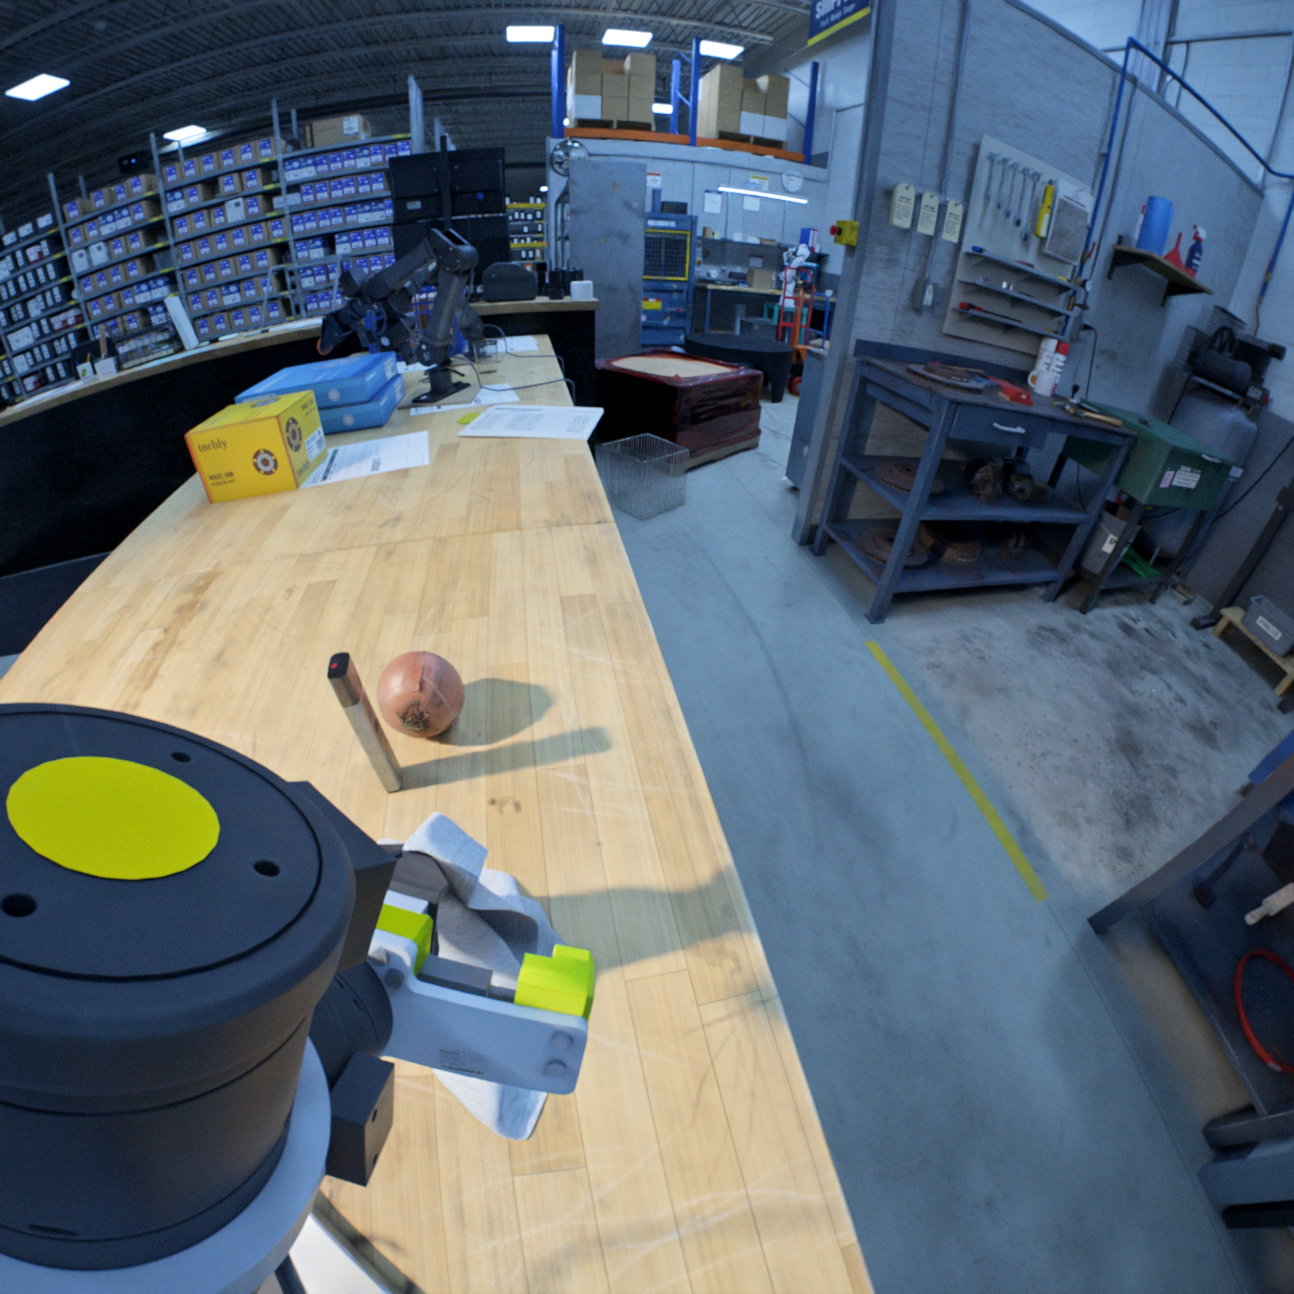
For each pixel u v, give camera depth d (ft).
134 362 5.977
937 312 5.457
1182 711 5.009
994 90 3.533
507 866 1.136
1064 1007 2.704
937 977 3.035
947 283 5.202
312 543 2.238
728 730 4.845
